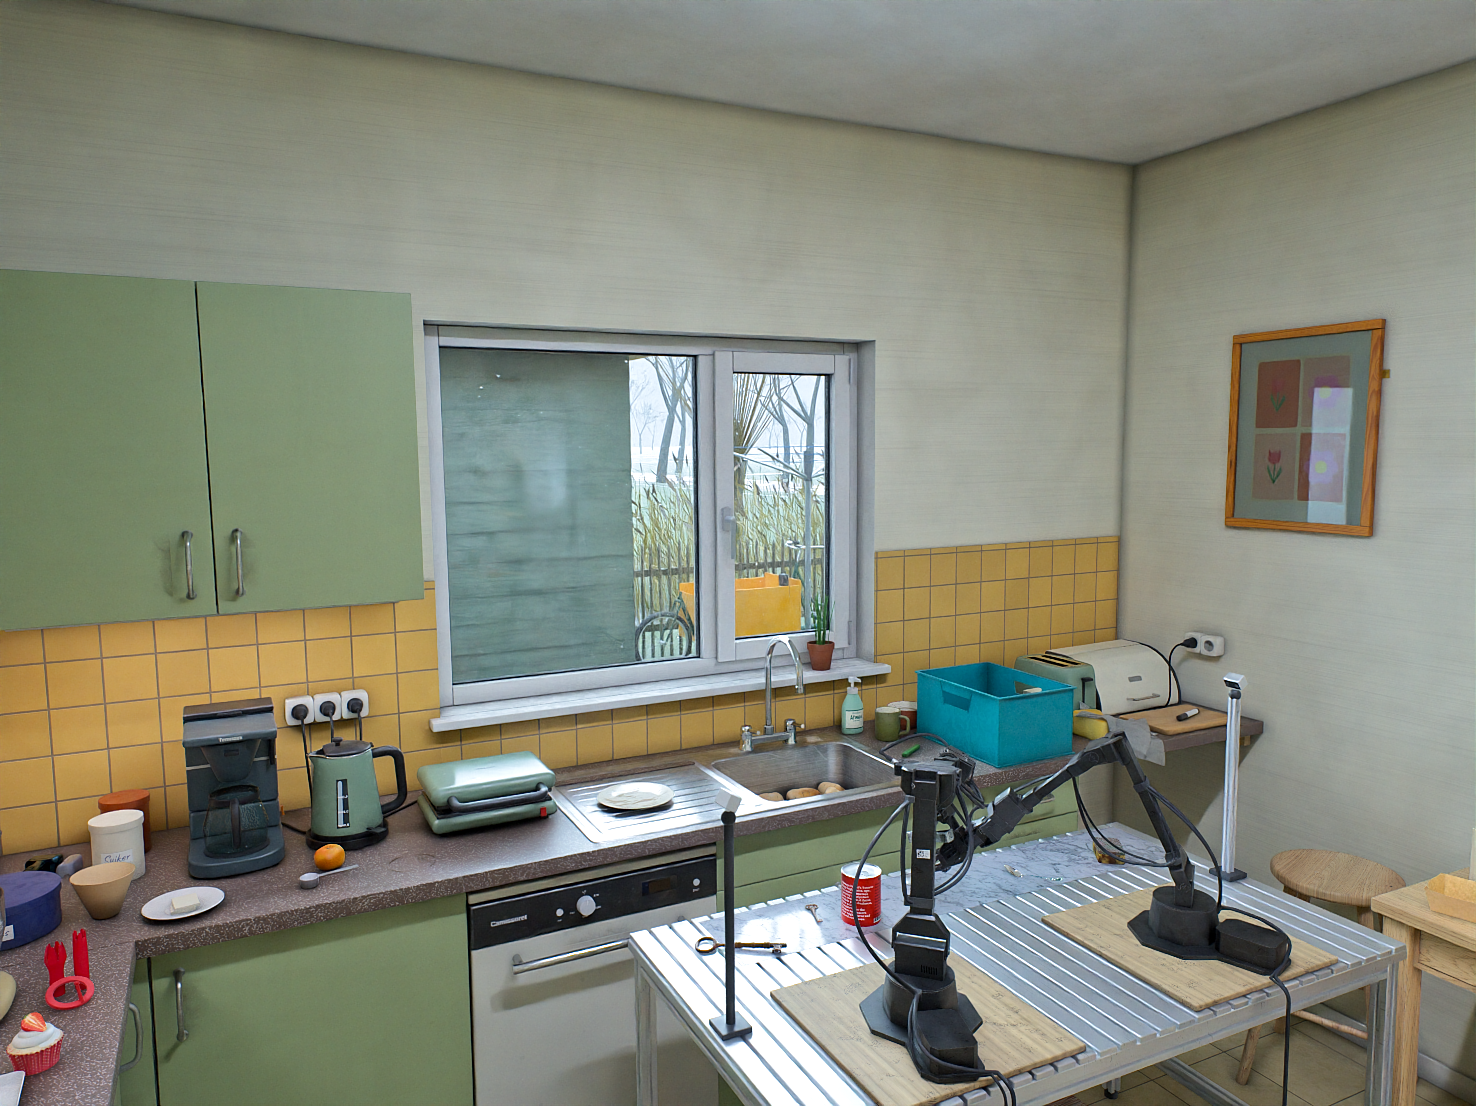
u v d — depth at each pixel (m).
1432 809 2.929
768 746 3.132
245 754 2.250
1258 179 3.293
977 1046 1.707
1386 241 2.952
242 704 2.399
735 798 1.806
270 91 2.469
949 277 3.409
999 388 3.547
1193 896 2.182
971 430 3.510
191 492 2.177
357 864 2.287
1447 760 2.886
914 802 1.866
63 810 2.408
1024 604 3.679
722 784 2.807
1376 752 3.060
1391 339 2.954
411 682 2.735
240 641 2.541
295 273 2.528
